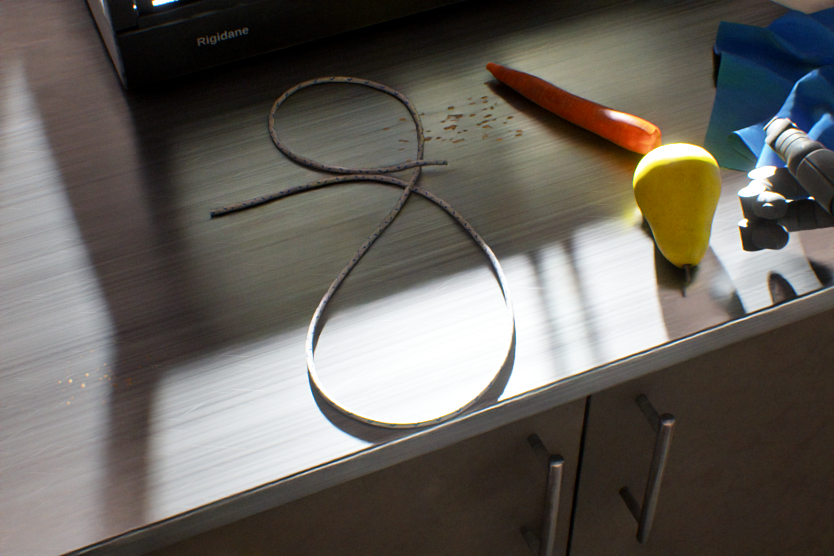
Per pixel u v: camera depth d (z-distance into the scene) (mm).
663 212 1003
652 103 1149
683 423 1105
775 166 1075
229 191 1079
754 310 990
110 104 1153
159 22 1110
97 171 1096
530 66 1184
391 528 1034
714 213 1014
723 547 1307
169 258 1030
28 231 1051
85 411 932
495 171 1093
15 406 935
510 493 1070
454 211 1055
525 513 1102
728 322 983
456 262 1025
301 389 943
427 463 991
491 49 1200
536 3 1246
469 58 1192
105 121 1138
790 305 1000
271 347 969
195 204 1070
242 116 1141
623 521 1183
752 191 978
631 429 1077
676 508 1207
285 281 1013
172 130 1130
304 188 1077
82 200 1074
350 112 1144
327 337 975
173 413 930
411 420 925
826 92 1113
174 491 887
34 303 1000
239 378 950
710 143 1112
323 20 1177
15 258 1031
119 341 974
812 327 1081
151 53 1128
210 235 1046
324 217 1059
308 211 1063
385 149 1112
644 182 1015
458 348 967
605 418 1049
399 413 929
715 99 1149
